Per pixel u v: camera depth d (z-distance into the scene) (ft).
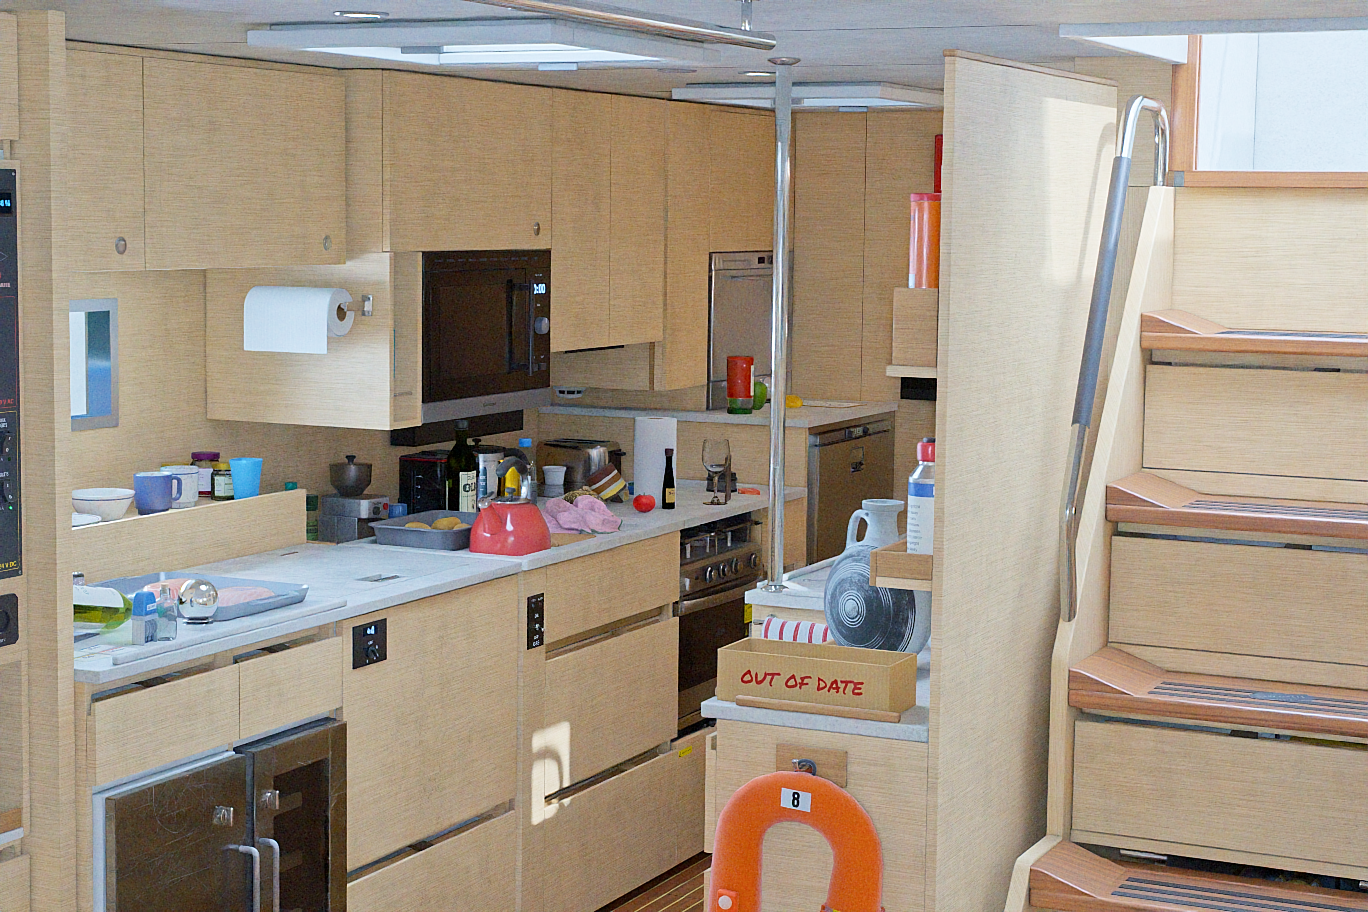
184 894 13.609
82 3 12.049
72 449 16.885
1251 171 14.525
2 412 12.580
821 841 12.355
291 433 19.292
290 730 14.701
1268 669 13.551
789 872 12.451
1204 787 13.103
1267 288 14.618
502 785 17.041
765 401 22.786
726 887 12.392
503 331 19.025
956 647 12.187
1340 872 12.820
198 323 18.109
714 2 11.441
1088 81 13.763
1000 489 12.702
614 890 18.763
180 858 13.555
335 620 14.927
